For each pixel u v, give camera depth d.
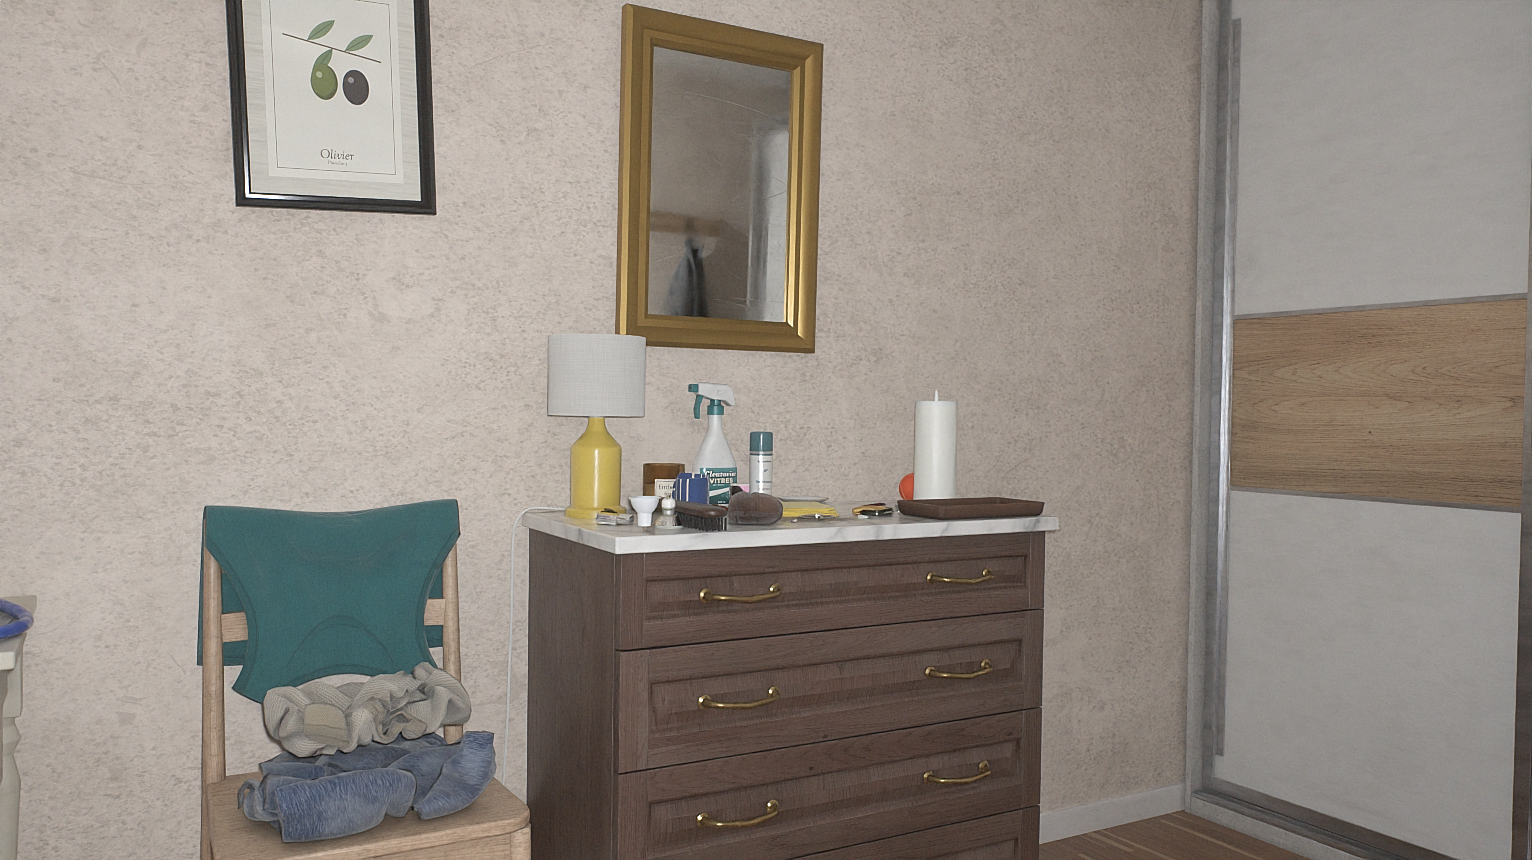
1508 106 2.353
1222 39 2.951
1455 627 2.444
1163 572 2.960
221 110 1.828
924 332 2.549
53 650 1.732
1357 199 2.637
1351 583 2.649
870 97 2.459
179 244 1.803
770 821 1.871
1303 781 2.755
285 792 1.476
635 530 1.795
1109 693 2.872
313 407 1.910
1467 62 2.424
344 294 1.930
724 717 1.824
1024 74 2.677
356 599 1.882
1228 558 2.940
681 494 2.019
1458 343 2.440
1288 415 2.791
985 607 2.082
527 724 2.098
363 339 1.947
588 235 2.145
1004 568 2.105
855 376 2.459
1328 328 2.700
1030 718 2.144
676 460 2.250
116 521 1.770
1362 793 2.625
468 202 2.031
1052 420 2.750
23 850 1.720
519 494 2.092
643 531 1.777
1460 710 2.435
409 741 1.728
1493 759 2.377
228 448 1.846
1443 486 2.467
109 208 1.754
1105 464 2.844
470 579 2.050
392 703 1.587
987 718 2.091
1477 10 2.406
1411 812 2.526
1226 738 2.945
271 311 1.873
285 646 1.813
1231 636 2.932
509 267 2.071
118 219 1.760
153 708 1.802
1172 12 2.922
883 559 1.964
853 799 1.949
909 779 2.006
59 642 1.736
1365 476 2.620
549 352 1.998
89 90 1.737
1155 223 2.911
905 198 2.513
